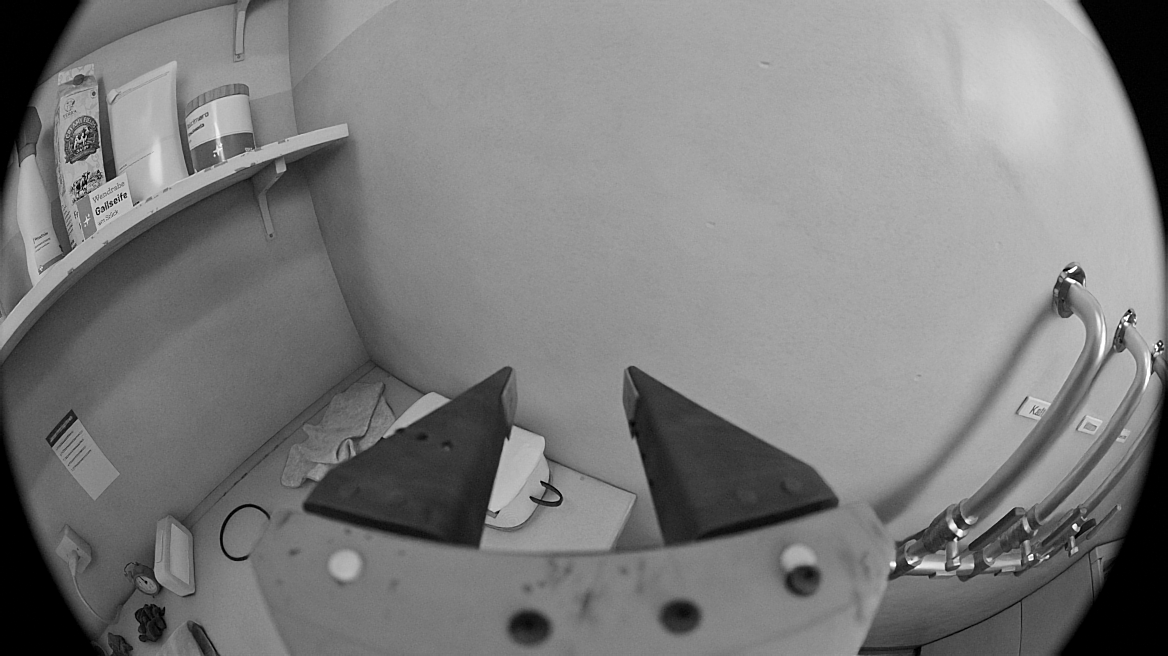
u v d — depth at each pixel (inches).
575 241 10.35
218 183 8.44
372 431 19.53
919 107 3.84
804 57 4.82
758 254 7.81
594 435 15.19
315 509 2.01
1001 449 4.91
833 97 4.97
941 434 6.55
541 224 10.62
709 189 7.63
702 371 10.49
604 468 16.39
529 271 11.91
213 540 9.48
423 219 13.36
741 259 8.12
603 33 6.58
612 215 9.30
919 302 5.84
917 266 5.54
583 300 11.40
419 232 13.94
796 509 2.11
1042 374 3.32
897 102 4.13
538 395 15.64
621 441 14.46
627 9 5.96
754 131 6.36
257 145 13.53
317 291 21.01
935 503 7.39
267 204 15.60
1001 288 4.03
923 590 9.35
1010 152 2.57
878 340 6.95
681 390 11.31
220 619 5.39
